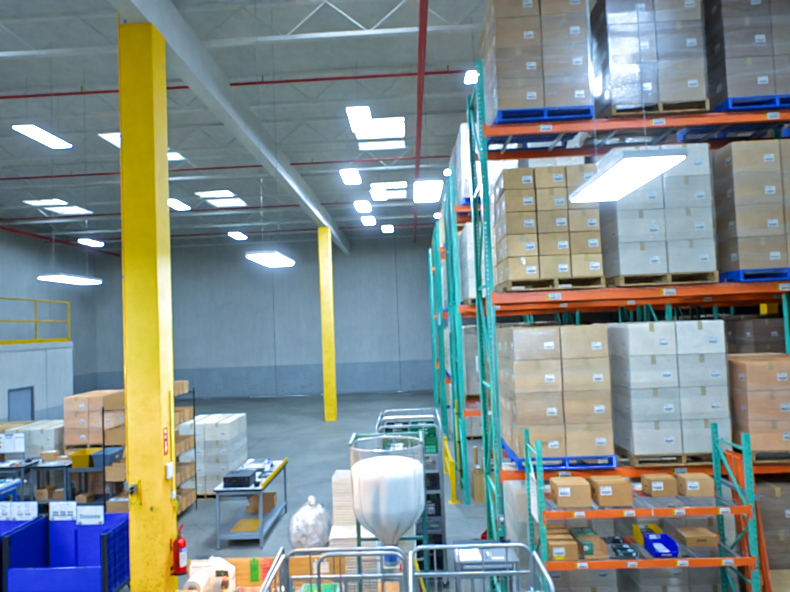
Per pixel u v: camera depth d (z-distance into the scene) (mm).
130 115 6678
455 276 10704
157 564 6439
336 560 5398
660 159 3637
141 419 6518
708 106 6257
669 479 5723
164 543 6476
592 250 6251
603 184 4263
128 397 6535
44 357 14911
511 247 6290
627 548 5575
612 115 6312
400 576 3824
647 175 4041
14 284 23482
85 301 28564
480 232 6856
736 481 5781
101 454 10857
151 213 6617
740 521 5771
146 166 6644
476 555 5808
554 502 5650
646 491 5814
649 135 7069
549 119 6358
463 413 10588
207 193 21426
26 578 6858
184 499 10319
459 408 11408
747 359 6435
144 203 6626
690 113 6348
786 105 6221
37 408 14549
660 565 5352
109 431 8552
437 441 7366
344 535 5872
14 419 13764
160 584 6428
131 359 6552
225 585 5159
